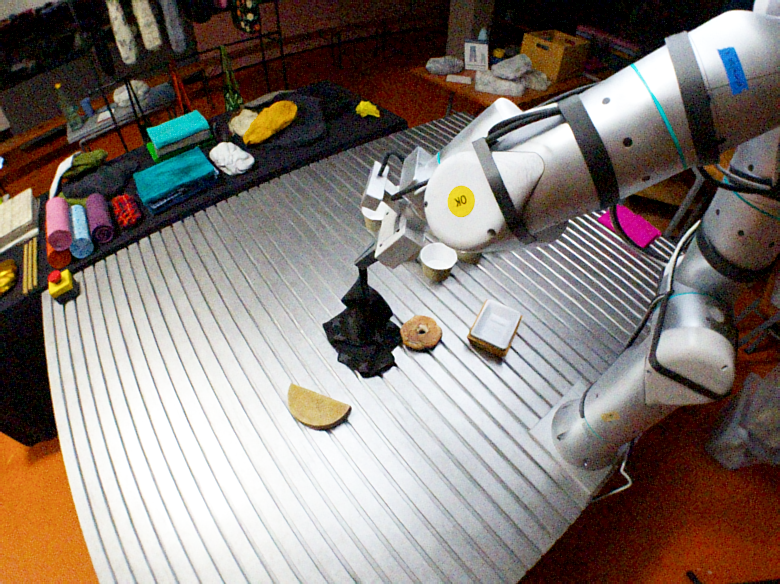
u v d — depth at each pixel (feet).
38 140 10.999
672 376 1.343
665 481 4.482
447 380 2.687
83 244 3.547
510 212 1.083
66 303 2.999
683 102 0.750
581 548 4.010
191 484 2.130
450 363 2.776
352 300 2.552
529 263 3.443
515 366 2.763
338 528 2.030
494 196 1.083
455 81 6.713
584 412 2.067
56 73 9.285
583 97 0.959
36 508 3.864
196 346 2.793
